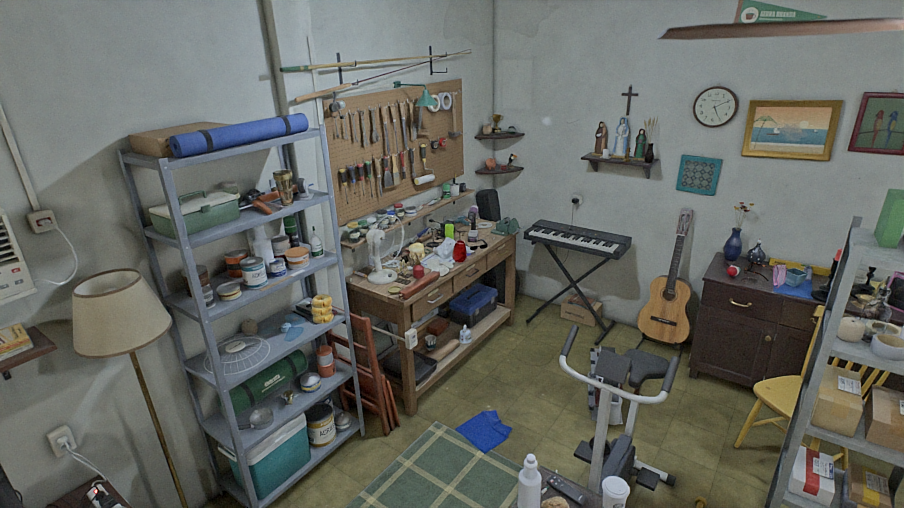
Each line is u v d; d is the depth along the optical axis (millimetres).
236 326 2623
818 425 1901
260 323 2715
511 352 3857
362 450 3006
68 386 2039
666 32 856
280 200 2420
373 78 3034
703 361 3378
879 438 1807
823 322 1961
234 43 2294
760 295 3013
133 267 2145
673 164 3502
